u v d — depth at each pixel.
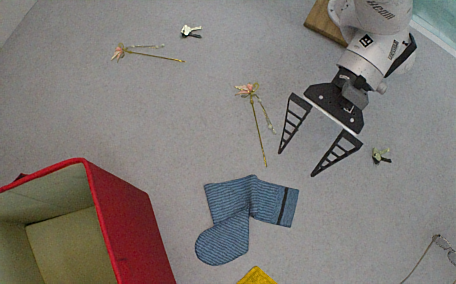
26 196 0.351
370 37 0.398
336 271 0.542
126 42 0.668
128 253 0.336
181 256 0.552
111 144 0.607
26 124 0.620
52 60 0.662
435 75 0.651
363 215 0.569
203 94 0.632
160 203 0.577
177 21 0.681
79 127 0.616
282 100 0.629
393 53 0.400
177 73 0.645
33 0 0.706
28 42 0.681
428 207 0.569
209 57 0.654
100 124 0.618
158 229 0.553
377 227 0.562
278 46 0.662
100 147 0.605
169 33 0.672
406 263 0.540
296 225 0.566
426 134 0.611
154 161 0.598
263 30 0.673
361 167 0.593
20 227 0.466
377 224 0.564
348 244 0.555
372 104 0.628
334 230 0.563
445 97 0.636
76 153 0.602
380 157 0.592
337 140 0.464
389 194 0.578
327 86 0.444
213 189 0.568
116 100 0.631
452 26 1.748
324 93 0.447
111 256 0.283
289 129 0.613
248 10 0.688
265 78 0.641
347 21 0.420
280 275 0.543
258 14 0.685
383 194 0.579
